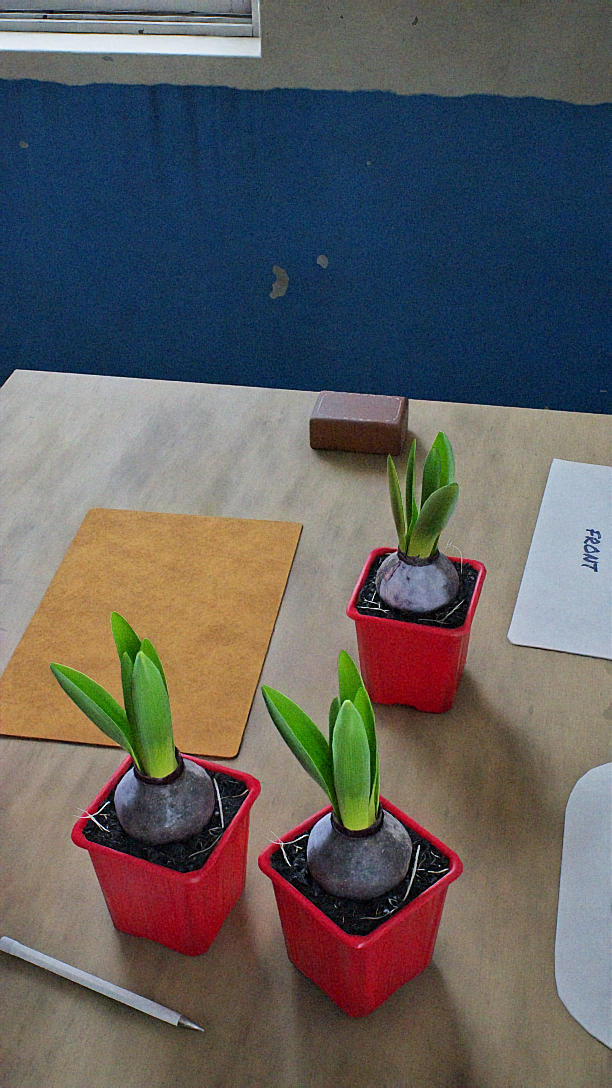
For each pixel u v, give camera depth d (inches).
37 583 43.87
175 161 83.17
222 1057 29.18
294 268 85.87
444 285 84.53
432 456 34.31
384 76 77.58
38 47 81.05
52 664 27.74
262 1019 29.98
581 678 39.43
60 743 37.57
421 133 79.13
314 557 44.78
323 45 77.21
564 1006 30.08
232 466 49.69
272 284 86.84
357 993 29.18
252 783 31.28
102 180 84.87
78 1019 30.05
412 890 28.67
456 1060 29.00
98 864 30.39
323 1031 29.69
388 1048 29.29
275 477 48.99
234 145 81.82
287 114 80.04
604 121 76.60
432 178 80.61
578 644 40.64
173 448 50.86
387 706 38.59
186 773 30.06
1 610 42.71
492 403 88.77
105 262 88.26
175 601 42.81
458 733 37.60
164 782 29.57
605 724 37.77
